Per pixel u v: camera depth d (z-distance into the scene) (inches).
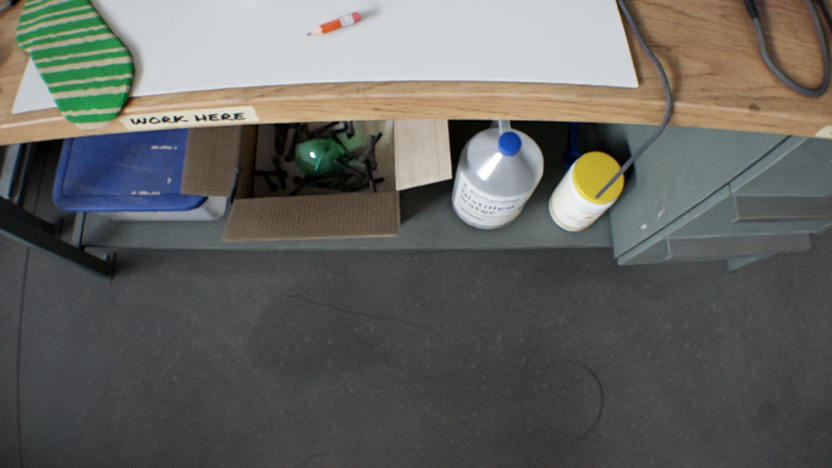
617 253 41.35
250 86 14.14
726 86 14.22
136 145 37.24
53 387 43.94
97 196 35.83
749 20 15.22
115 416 43.37
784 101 14.13
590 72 14.08
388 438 43.44
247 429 43.53
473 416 44.03
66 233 49.52
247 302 47.38
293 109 14.57
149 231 43.07
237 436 43.28
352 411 44.23
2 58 15.04
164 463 42.08
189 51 14.44
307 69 14.11
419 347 46.10
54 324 46.19
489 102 14.33
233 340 46.21
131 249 48.98
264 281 48.03
